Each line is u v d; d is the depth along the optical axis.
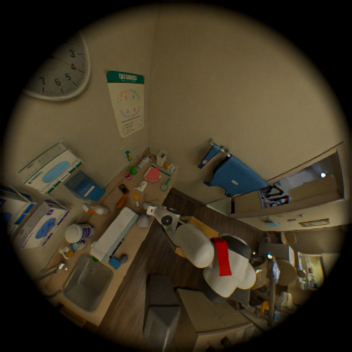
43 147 0.133
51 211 0.175
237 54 0.170
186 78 0.340
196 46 0.195
